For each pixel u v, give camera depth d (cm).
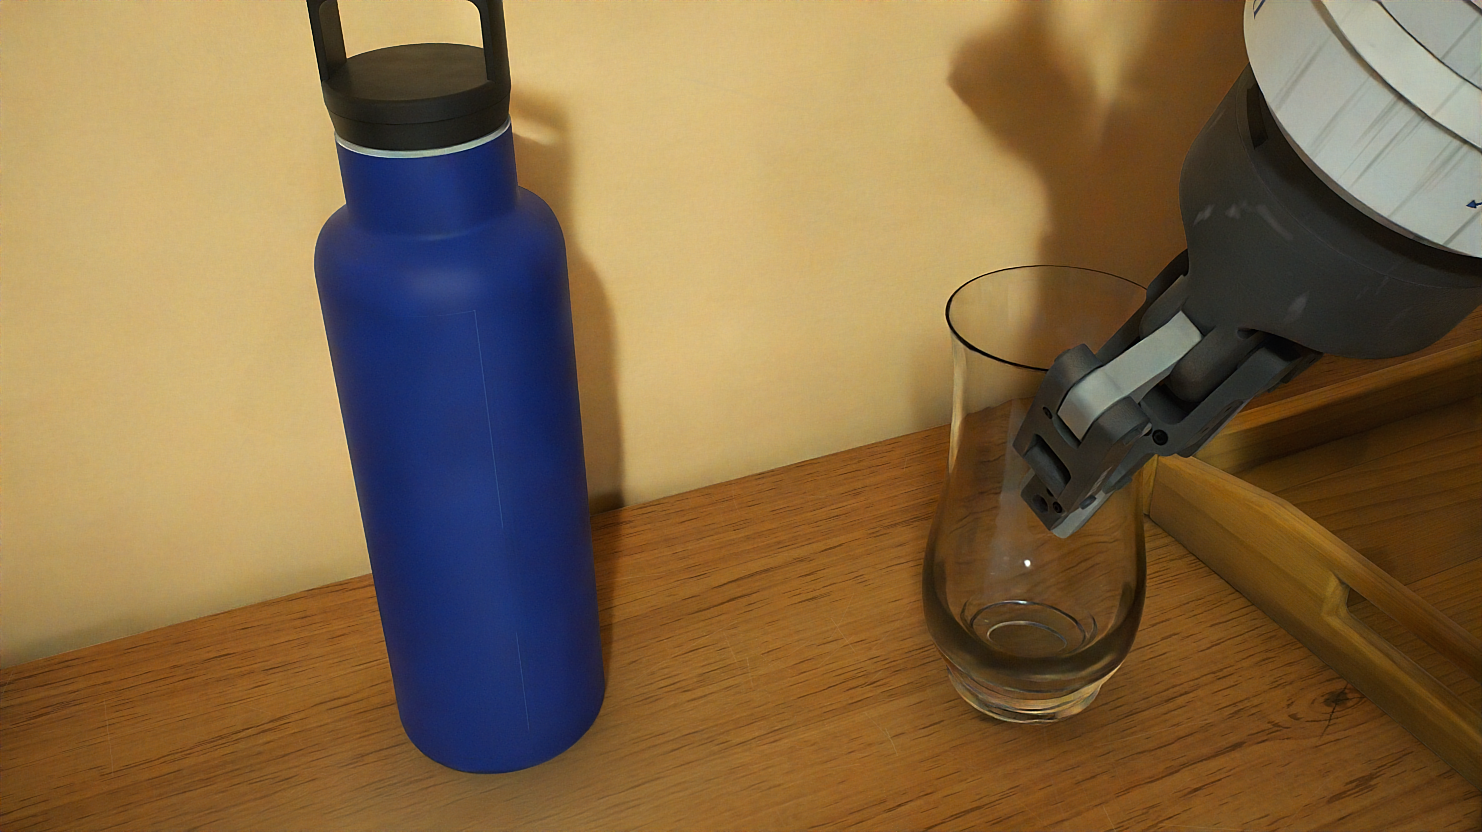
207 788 49.1
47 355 51.6
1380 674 50.4
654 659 54.1
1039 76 62.6
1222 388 36.6
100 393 53.0
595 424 62.3
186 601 58.6
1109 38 63.1
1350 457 62.8
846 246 63.0
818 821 47.1
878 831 46.7
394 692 52.9
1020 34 61.2
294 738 51.0
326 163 52.2
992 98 62.2
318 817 47.8
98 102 48.2
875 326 65.7
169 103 49.1
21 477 53.4
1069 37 62.3
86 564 56.1
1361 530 58.3
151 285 51.8
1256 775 48.4
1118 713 51.0
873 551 59.4
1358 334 32.0
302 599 57.7
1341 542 51.8
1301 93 28.1
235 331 53.9
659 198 58.2
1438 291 30.5
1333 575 51.4
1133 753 49.4
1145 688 52.1
